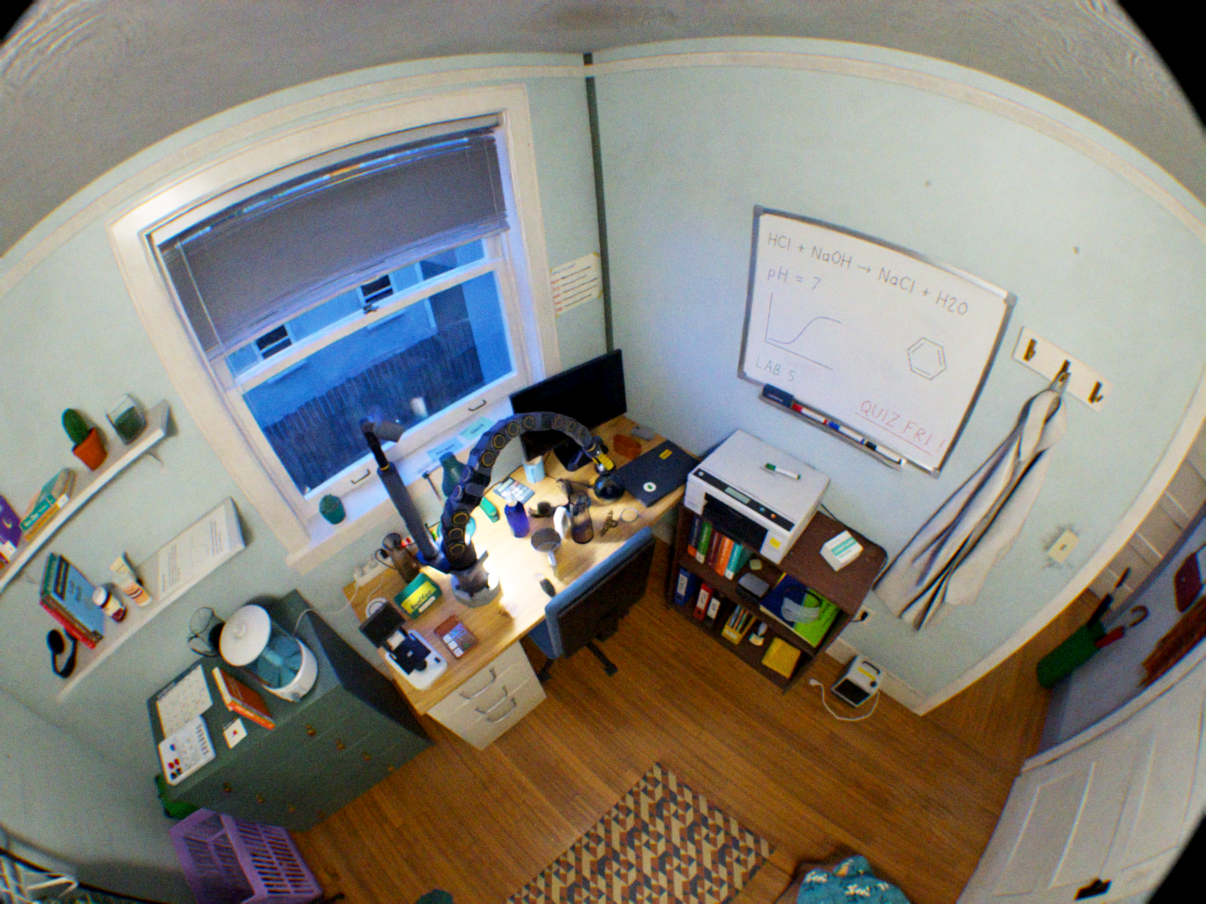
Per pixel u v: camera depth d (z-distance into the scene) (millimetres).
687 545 1817
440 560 1313
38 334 438
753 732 1614
